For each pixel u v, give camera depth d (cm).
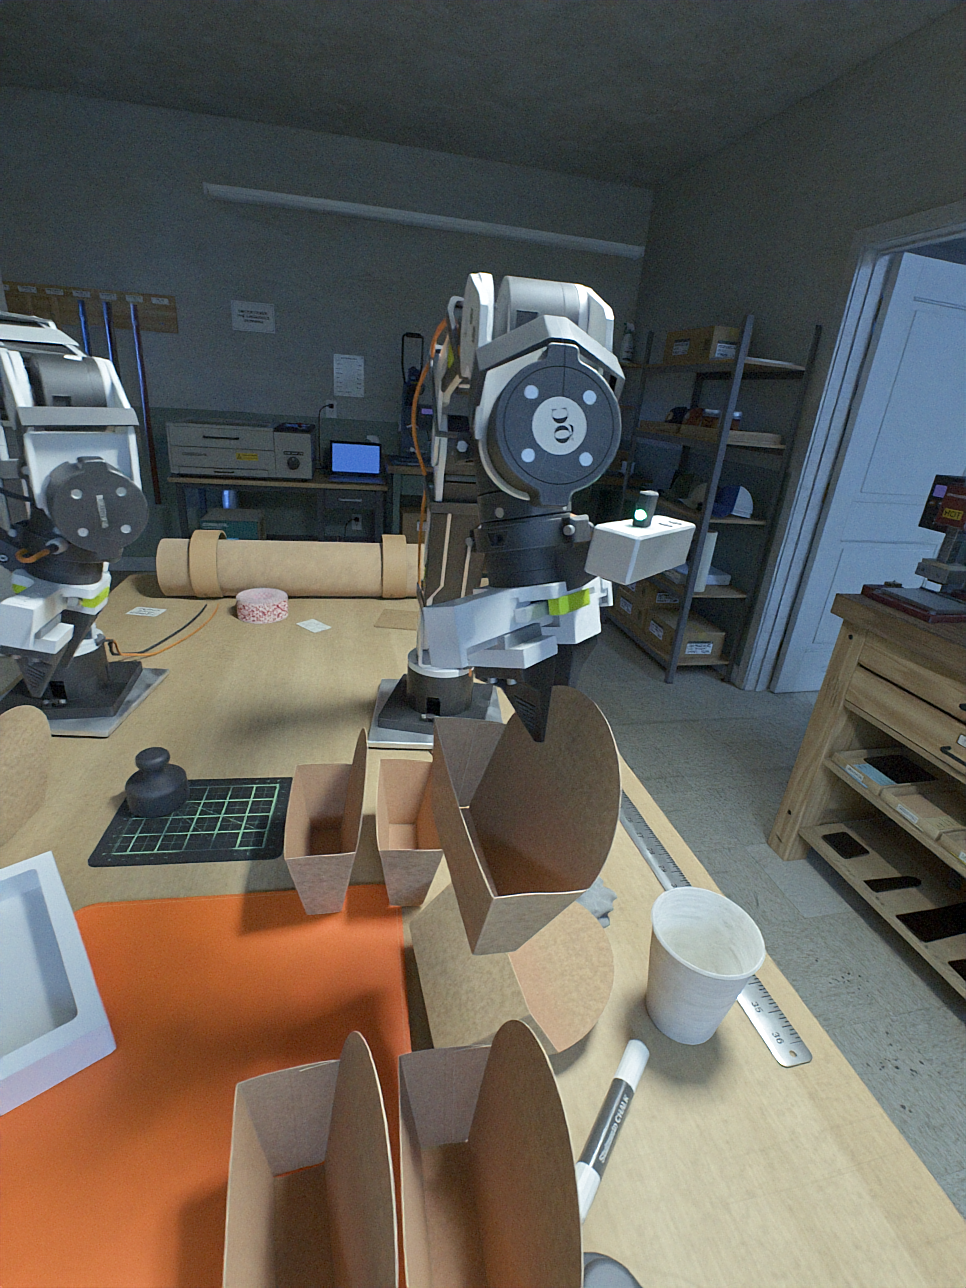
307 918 50.6
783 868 188.3
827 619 298.2
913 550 294.5
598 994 42.7
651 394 399.2
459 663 29.9
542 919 32.5
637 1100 39.4
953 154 195.6
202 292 359.6
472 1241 31.9
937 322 247.2
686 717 277.8
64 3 230.6
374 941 49.0
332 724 80.8
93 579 49.4
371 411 407.6
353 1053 30.7
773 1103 39.8
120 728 75.7
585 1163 34.5
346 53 256.3
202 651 98.8
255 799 64.7
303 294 371.5
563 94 277.2
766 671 307.6
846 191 239.4
